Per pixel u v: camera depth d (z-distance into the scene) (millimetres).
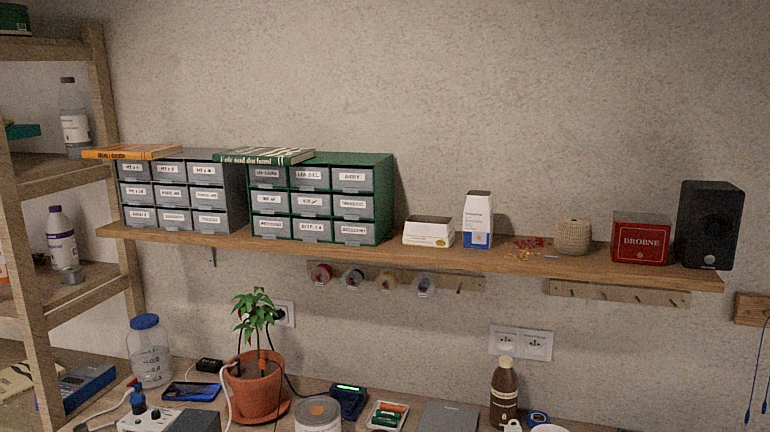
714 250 1009
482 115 1208
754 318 1138
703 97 1071
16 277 1246
